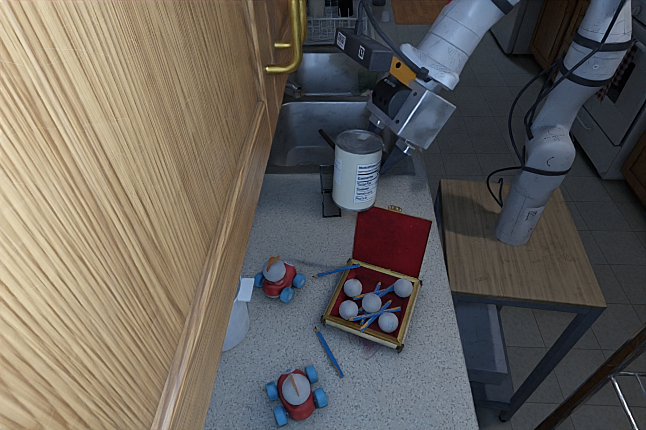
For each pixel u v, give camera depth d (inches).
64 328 4.81
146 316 6.79
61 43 4.69
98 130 5.41
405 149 23.14
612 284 75.81
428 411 27.12
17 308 4.11
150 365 6.96
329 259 36.58
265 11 14.81
